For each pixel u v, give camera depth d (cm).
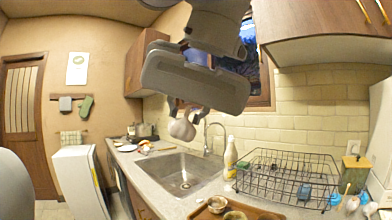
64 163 73.6
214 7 14.1
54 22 71.5
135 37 178.0
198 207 39.2
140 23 172.8
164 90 22.0
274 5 33.5
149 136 141.2
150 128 145.7
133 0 118.2
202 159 90.5
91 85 137.2
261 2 36.7
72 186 75.3
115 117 164.1
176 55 19.5
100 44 139.2
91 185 89.2
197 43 17.7
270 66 66.7
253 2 39.0
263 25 38.2
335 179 36.8
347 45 23.0
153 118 167.8
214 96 22.1
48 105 91.8
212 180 58.0
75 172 80.2
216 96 22.1
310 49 36.3
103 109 151.2
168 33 141.7
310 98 51.8
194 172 95.8
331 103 44.0
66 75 109.0
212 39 16.0
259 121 72.5
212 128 98.0
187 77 21.2
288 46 38.2
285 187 41.6
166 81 21.4
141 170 67.8
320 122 48.5
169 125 25.2
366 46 15.3
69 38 101.5
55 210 64.5
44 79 83.1
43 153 81.0
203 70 19.1
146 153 99.7
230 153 56.6
